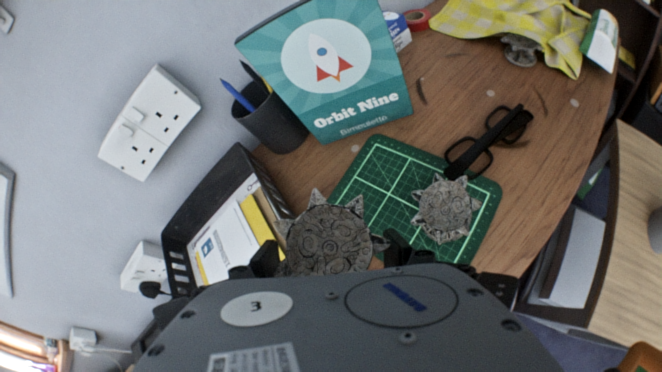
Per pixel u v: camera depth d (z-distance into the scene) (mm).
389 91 262
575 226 495
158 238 397
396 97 270
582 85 191
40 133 153
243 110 341
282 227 136
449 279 66
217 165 344
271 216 318
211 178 351
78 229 264
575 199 686
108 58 184
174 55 242
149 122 245
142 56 214
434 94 297
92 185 255
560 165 185
